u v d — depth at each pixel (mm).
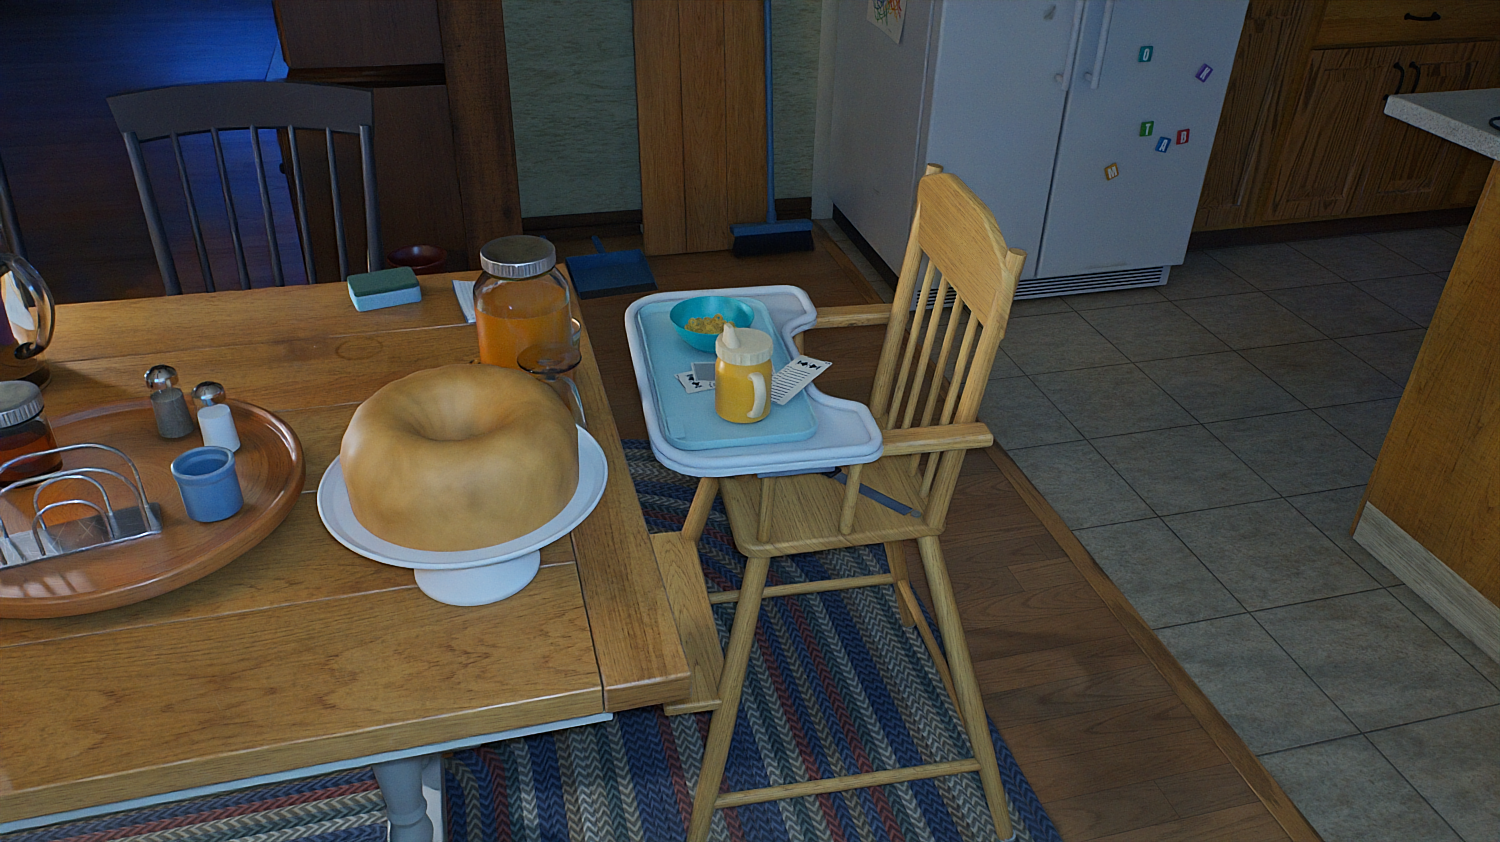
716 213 3698
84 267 3507
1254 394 3057
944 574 1603
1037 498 2614
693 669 1653
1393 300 3583
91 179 4128
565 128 3609
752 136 3624
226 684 1036
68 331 1590
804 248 3728
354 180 3027
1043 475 2701
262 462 1273
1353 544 2509
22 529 1160
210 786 1059
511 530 1046
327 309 1671
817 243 3837
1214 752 1991
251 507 1202
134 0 6469
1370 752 2002
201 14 6248
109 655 1063
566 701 1043
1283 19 3397
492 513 1028
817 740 1979
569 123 3604
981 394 1455
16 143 4421
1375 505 2449
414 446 1021
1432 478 2294
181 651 1070
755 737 1982
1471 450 2196
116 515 1178
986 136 3093
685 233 3698
